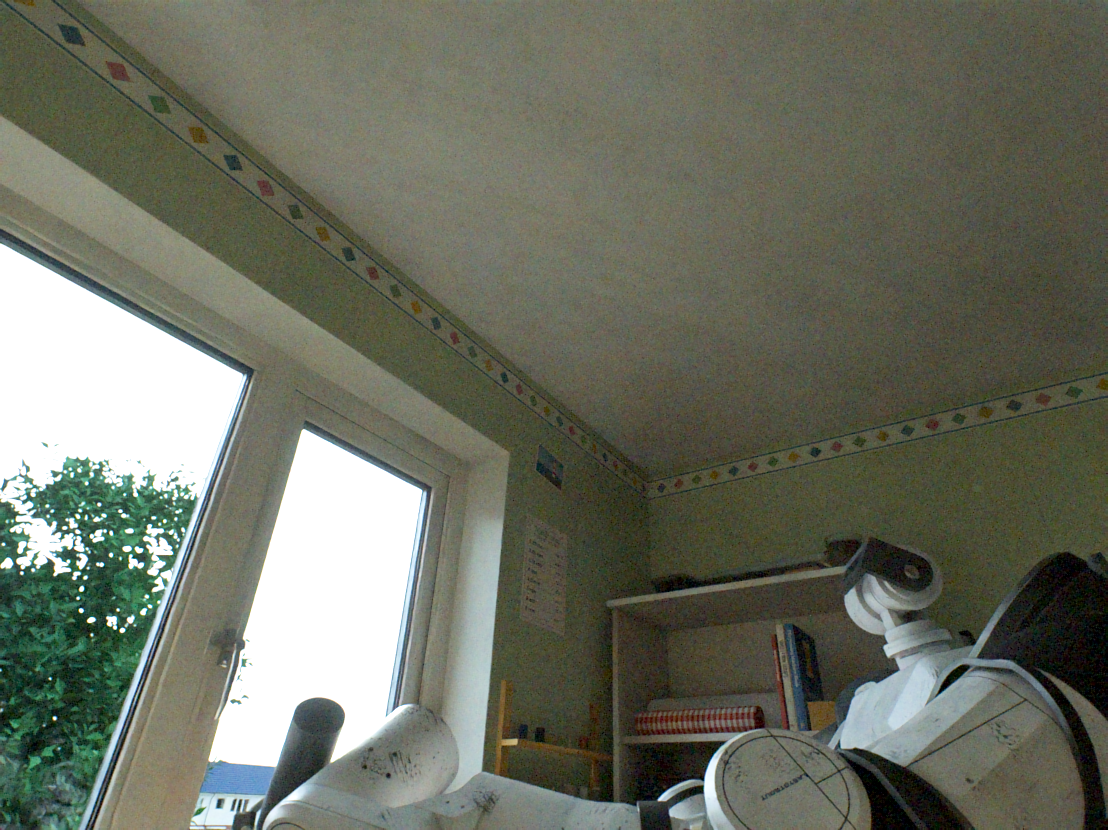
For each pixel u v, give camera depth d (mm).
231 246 1292
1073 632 414
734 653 2128
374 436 1702
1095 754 353
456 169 1436
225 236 1287
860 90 1257
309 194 1507
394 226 1582
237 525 1306
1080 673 386
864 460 2211
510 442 1918
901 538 2037
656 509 2579
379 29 1186
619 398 2201
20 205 1138
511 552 1781
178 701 1134
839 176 1423
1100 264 1623
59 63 1109
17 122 1029
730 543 2342
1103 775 353
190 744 1149
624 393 2174
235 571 1280
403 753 430
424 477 1815
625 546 2351
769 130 1334
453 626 1715
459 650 1668
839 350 1943
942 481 2047
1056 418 1954
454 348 1811
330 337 1457
